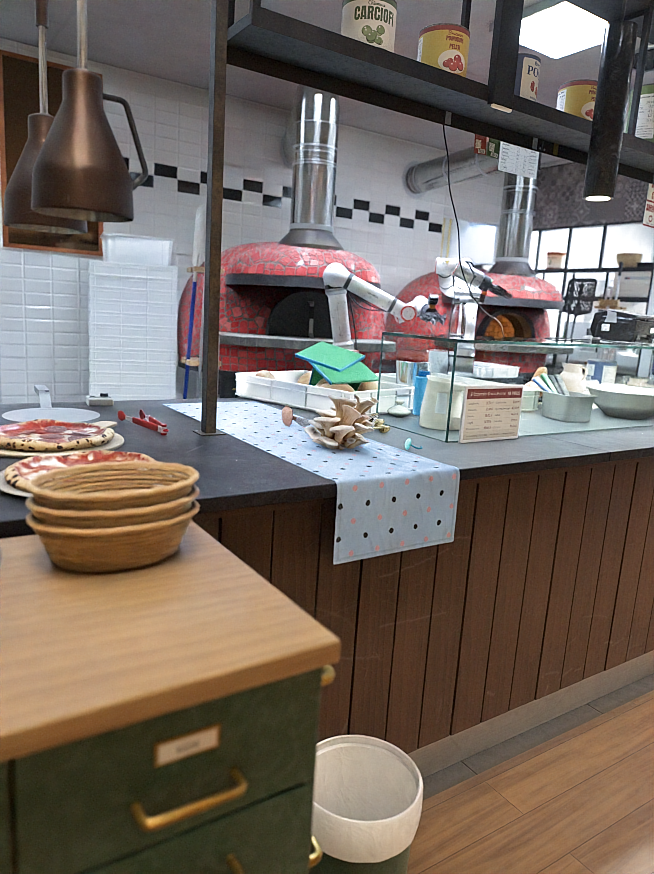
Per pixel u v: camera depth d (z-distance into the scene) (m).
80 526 0.863
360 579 1.535
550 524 1.901
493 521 1.754
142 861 0.681
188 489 0.967
